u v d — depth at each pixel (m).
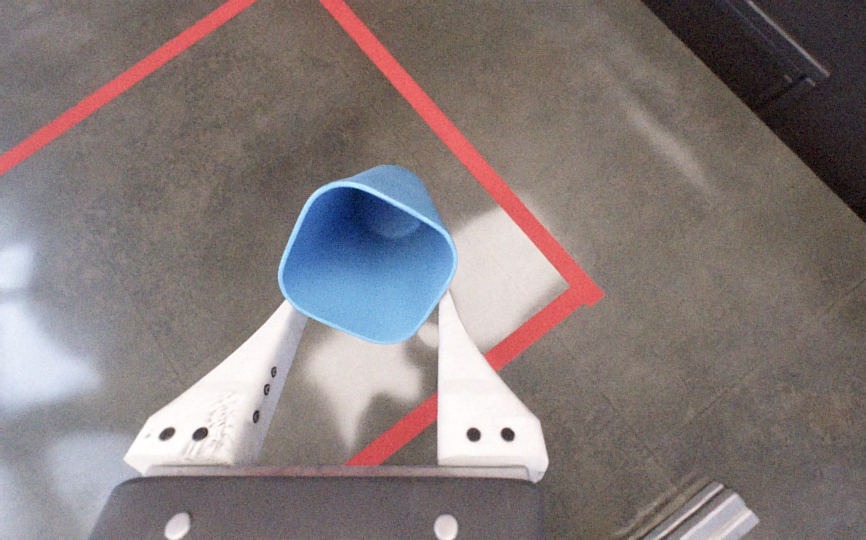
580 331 0.387
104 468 0.392
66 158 0.448
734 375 0.372
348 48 0.450
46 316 0.420
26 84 0.466
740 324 0.379
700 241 0.394
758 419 0.365
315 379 0.394
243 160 0.435
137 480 0.100
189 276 0.418
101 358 0.410
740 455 0.361
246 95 0.448
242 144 0.438
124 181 0.439
